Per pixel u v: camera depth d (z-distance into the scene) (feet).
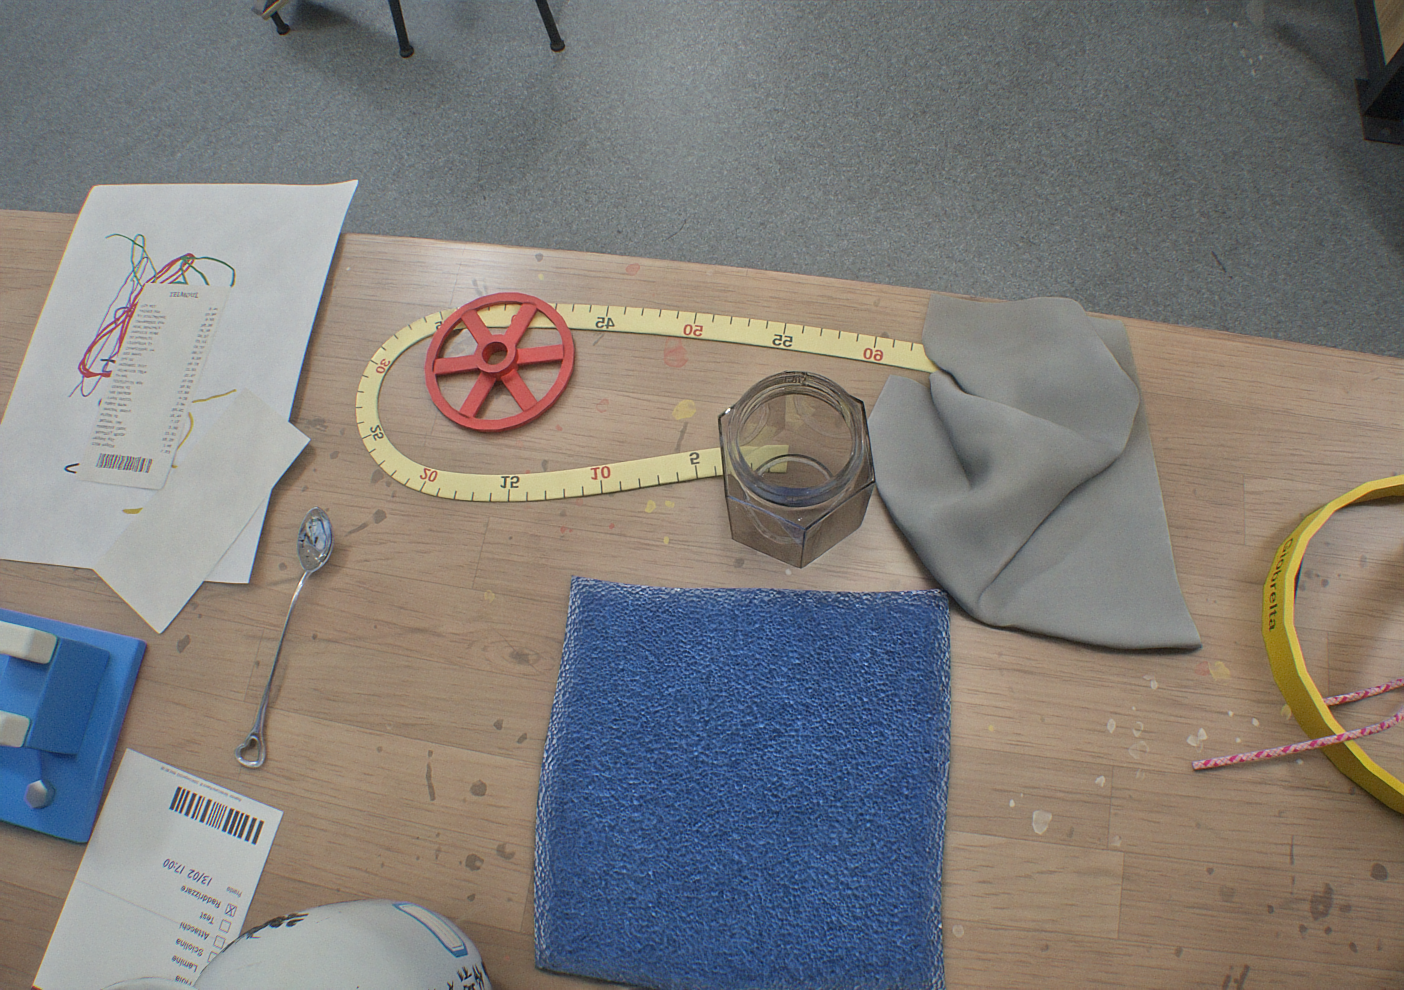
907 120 5.582
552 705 1.617
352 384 1.855
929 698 1.563
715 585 1.671
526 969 1.472
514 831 1.549
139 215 2.049
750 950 1.447
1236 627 1.579
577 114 5.757
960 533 1.571
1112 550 1.638
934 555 1.594
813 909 1.462
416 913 1.264
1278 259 5.113
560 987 1.459
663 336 1.843
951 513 1.569
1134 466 1.688
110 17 6.451
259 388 1.863
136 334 1.931
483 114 5.813
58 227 2.060
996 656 1.595
